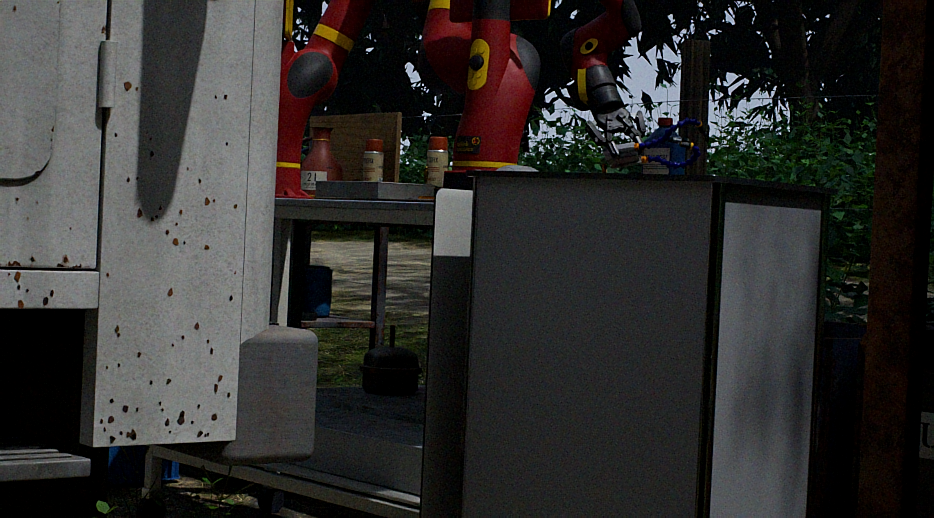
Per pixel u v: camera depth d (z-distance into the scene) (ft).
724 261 7.726
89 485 9.243
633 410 7.856
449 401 8.844
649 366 7.809
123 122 7.265
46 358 8.218
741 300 7.892
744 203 7.868
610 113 11.944
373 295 17.387
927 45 3.669
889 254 3.723
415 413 14.013
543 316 8.164
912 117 3.683
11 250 6.977
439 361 8.753
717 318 7.651
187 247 7.483
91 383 7.269
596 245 7.990
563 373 8.091
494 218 8.346
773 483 8.287
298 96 12.927
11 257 6.978
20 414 8.157
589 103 12.002
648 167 13.502
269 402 7.781
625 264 7.893
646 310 7.822
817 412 8.641
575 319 8.054
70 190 7.127
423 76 11.688
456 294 8.849
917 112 3.674
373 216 11.136
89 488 9.244
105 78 7.155
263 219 7.749
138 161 7.317
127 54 7.263
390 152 17.419
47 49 7.016
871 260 3.767
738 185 7.807
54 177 7.080
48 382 8.229
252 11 7.636
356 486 11.321
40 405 8.211
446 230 8.747
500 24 11.109
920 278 3.686
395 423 12.313
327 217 11.533
